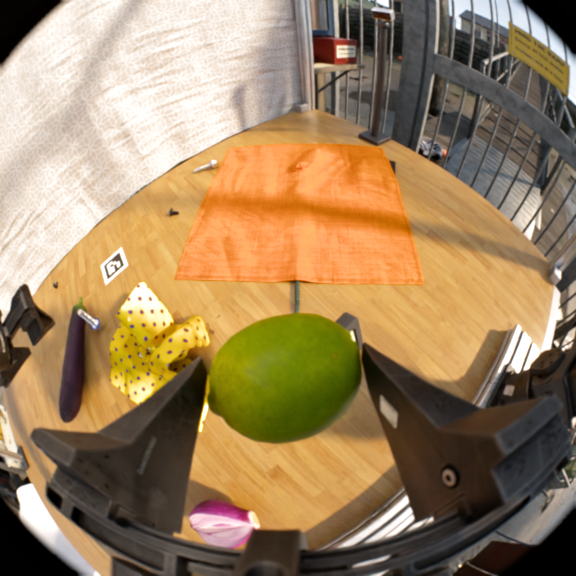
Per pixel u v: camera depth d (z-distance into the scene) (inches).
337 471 8.62
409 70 30.00
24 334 12.66
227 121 21.41
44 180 10.97
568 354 3.88
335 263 13.94
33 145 7.98
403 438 2.52
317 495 8.03
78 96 8.81
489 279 12.67
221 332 12.40
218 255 14.81
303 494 8.11
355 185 17.03
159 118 16.41
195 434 3.23
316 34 28.39
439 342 11.19
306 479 8.52
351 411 10.05
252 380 3.12
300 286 13.43
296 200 16.25
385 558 4.60
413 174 17.98
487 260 13.39
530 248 13.64
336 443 9.34
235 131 22.93
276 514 7.55
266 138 21.90
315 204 16.34
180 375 3.42
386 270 13.50
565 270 24.80
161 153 19.05
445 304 12.20
